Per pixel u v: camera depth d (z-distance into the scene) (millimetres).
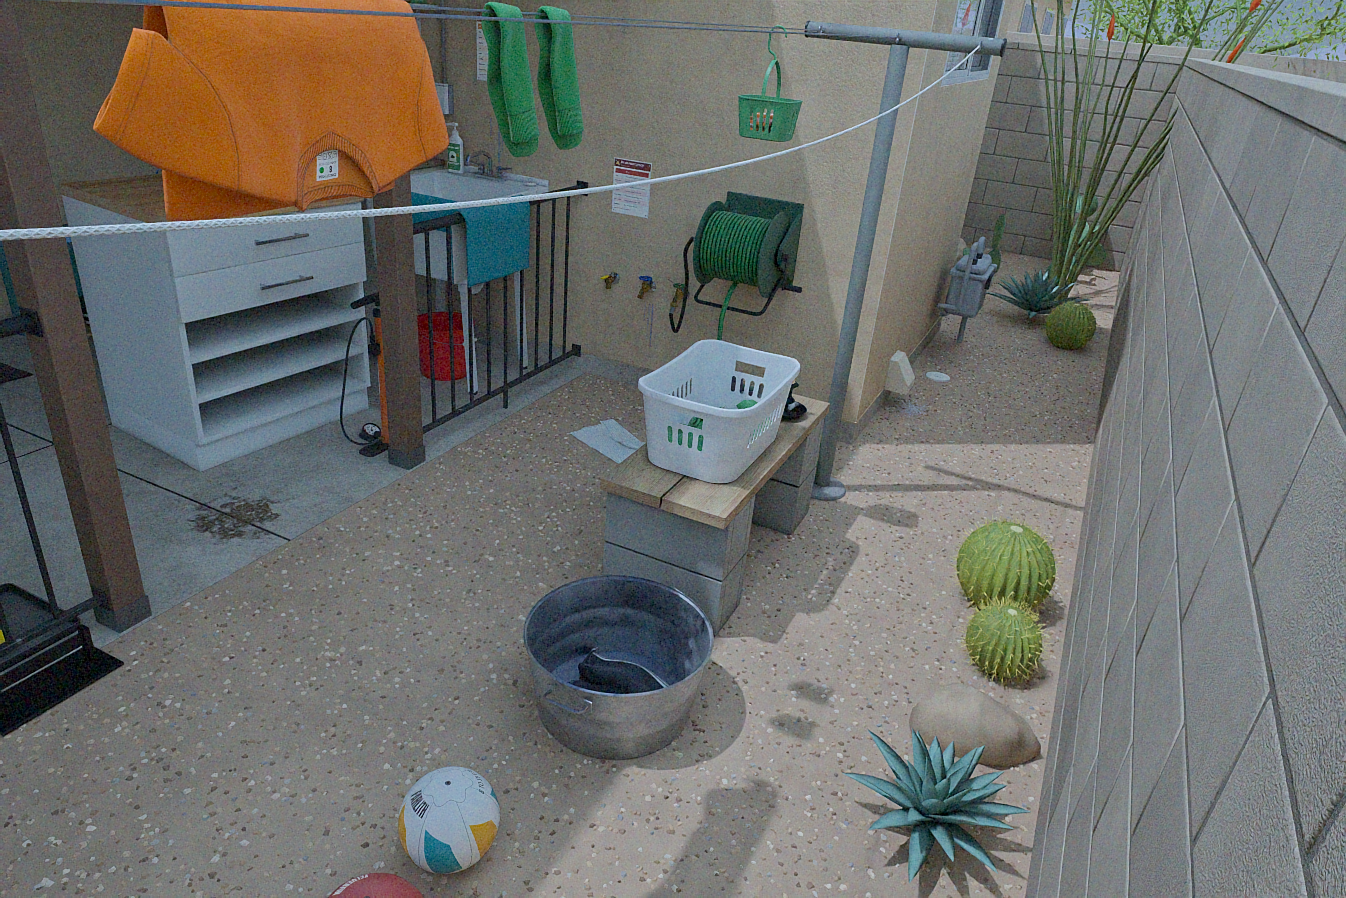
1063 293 6229
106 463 2258
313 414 3576
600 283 4169
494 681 2374
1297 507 837
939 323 5411
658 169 3825
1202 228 2295
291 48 1074
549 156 4041
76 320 2094
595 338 4297
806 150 3514
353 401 3731
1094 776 1498
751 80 3509
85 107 4242
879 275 3567
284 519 2992
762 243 3365
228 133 1023
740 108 2594
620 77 3748
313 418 3582
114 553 2346
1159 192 4855
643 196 3900
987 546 2760
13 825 1868
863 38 2815
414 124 1276
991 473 3750
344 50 1144
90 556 2341
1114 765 1350
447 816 1756
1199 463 1387
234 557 2776
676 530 2530
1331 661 651
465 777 1827
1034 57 7009
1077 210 6977
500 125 1551
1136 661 1427
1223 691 900
